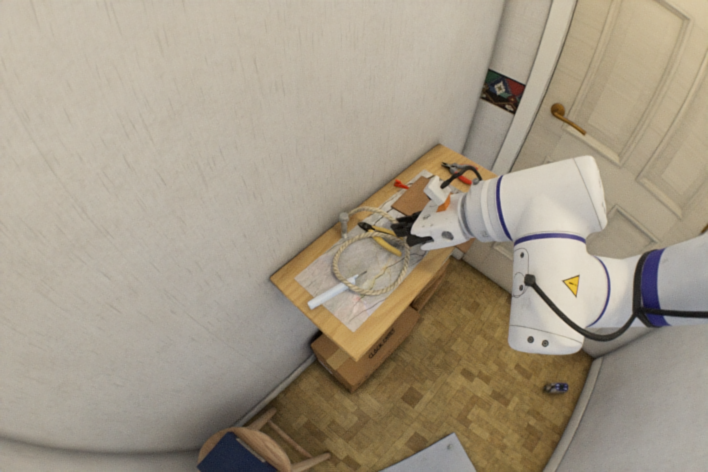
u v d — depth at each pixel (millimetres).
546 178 296
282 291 542
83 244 219
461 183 740
